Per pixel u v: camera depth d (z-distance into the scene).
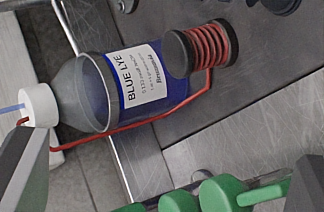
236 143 0.632
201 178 0.698
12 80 0.702
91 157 0.769
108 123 0.647
